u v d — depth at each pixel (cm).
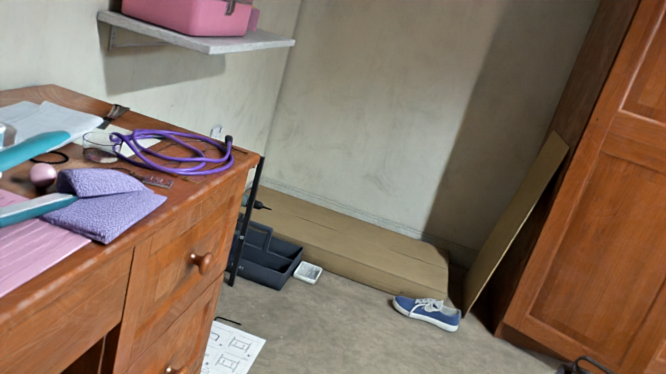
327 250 228.2
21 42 101.0
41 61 107.6
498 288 235.9
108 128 93.2
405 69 256.2
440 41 249.5
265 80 246.3
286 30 251.9
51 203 59.7
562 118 224.8
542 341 203.9
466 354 199.8
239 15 134.6
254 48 139.6
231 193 96.4
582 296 194.1
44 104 91.6
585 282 193.0
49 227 58.8
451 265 270.0
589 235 190.7
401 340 197.0
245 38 142.1
